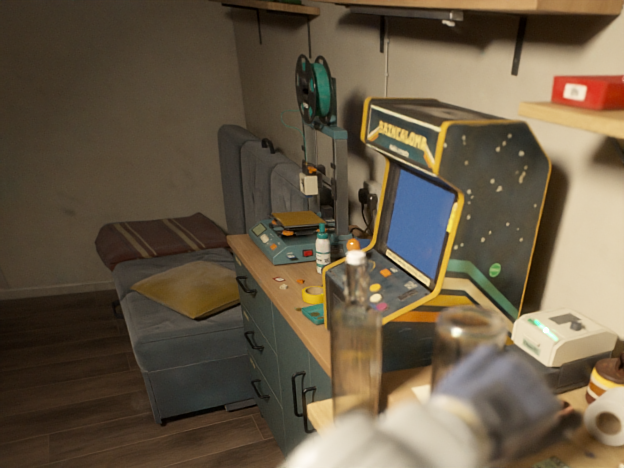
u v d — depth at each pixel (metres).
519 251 1.094
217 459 2.072
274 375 1.771
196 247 2.713
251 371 2.143
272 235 1.727
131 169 3.003
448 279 1.041
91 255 3.126
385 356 1.066
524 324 1.012
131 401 2.347
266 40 2.516
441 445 0.273
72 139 2.826
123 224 2.874
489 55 1.250
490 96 1.275
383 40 1.628
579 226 1.123
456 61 1.357
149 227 2.875
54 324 2.856
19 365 2.520
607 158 1.031
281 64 2.422
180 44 2.837
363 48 1.749
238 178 2.765
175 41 2.822
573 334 0.979
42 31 2.591
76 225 3.019
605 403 0.887
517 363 0.373
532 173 1.006
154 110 2.920
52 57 2.647
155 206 3.147
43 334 2.764
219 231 2.918
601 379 0.976
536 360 1.015
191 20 2.812
